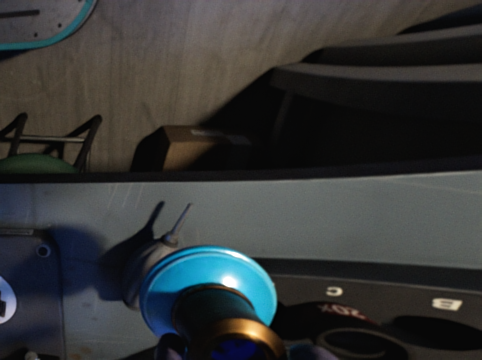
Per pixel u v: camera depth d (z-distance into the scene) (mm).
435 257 340
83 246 410
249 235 359
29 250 401
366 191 322
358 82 665
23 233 400
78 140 938
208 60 942
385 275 332
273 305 247
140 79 997
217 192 346
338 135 794
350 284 334
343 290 338
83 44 988
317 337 331
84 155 847
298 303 353
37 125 1124
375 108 628
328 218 337
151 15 923
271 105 962
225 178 345
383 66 740
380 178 317
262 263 356
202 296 231
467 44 652
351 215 333
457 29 704
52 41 767
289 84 838
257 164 880
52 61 1026
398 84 608
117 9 933
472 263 339
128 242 394
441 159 330
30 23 760
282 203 338
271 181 331
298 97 826
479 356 345
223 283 238
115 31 956
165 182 353
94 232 398
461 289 320
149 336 451
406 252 341
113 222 386
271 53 914
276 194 335
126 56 978
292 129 855
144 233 384
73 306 457
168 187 354
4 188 397
